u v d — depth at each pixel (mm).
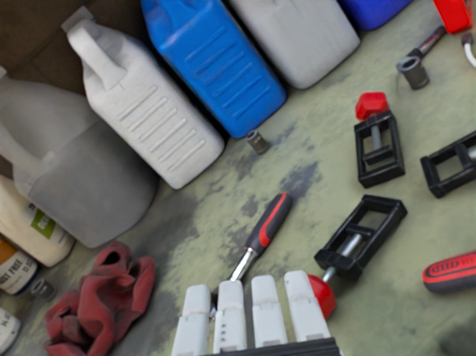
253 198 573
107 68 622
